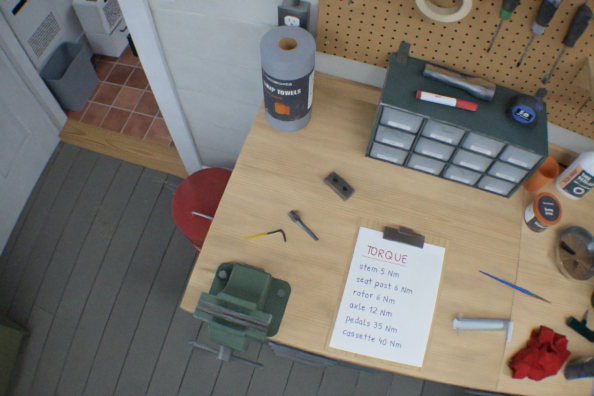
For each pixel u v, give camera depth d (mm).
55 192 2030
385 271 949
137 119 2226
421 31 868
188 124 1604
